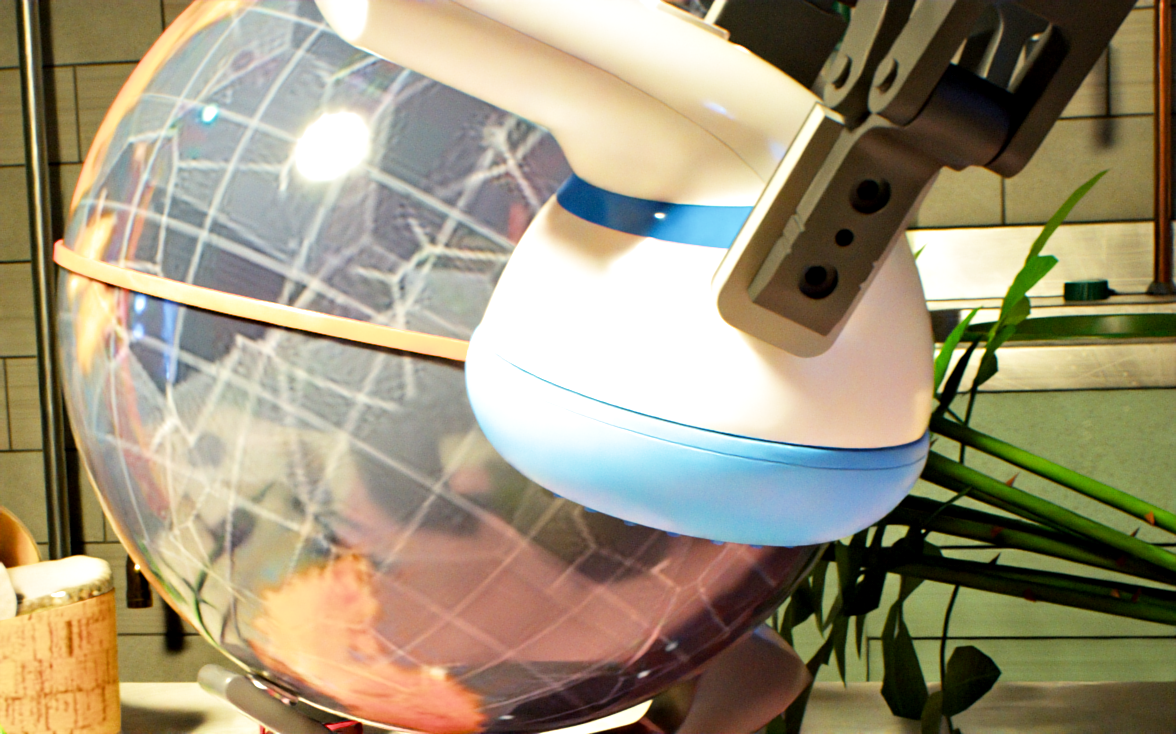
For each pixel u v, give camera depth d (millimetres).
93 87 3120
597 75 485
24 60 3040
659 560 654
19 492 3226
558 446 507
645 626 668
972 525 894
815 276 485
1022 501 885
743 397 496
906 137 459
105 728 998
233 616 681
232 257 638
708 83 493
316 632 669
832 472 503
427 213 624
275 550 655
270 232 634
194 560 674
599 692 687
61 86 3128
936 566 886
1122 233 2895
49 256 3075
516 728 702
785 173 478
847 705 1042
